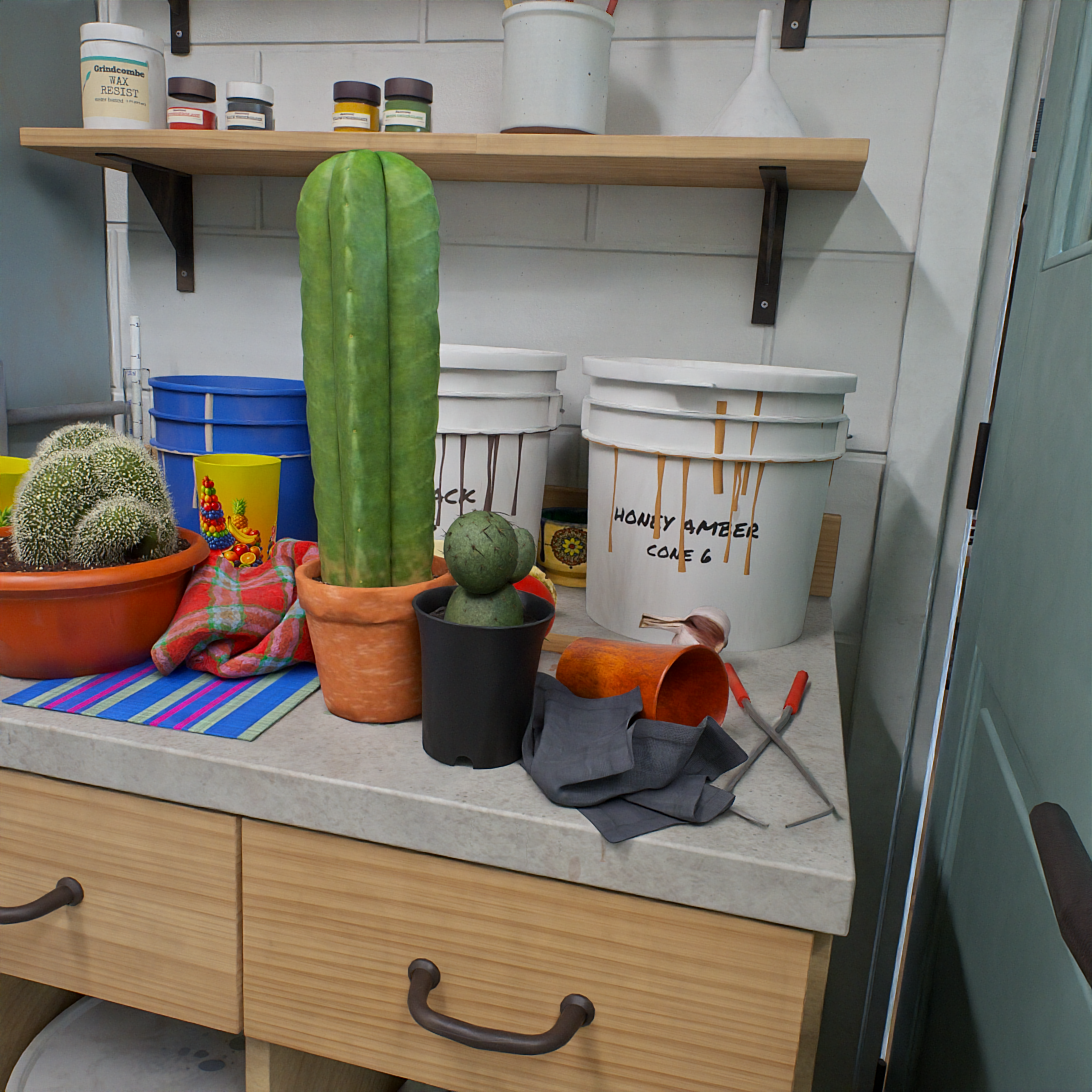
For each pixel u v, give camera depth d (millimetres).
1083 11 797
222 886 616
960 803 941
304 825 584
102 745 612
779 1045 538
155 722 630
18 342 1095
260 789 587
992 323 976
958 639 1027
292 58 1106
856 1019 1145
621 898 545
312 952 608
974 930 785
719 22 985
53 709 643
